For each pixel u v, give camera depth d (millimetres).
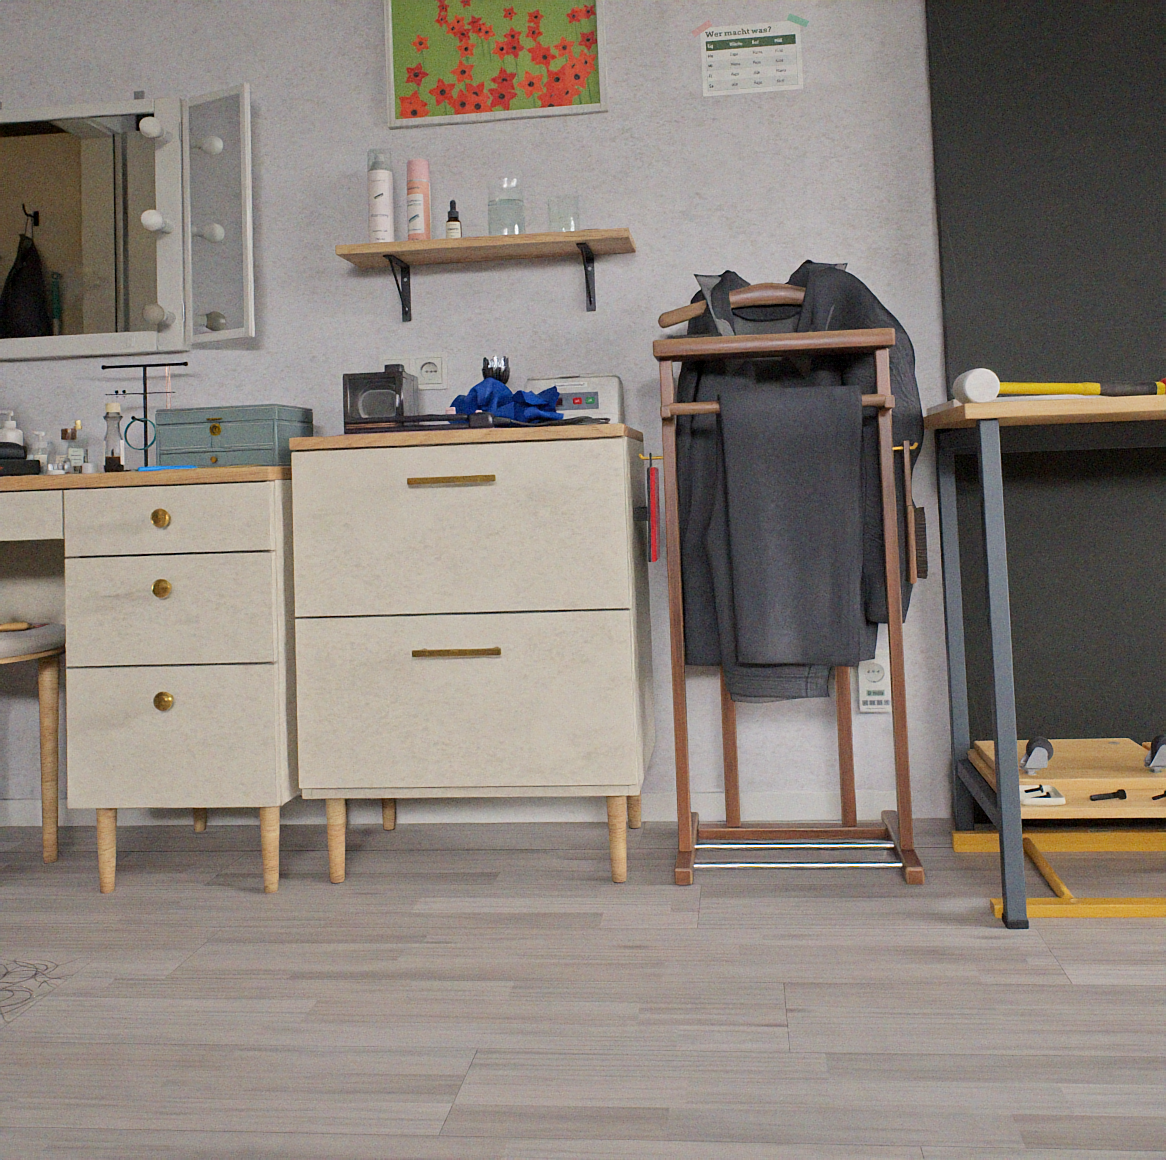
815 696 2011
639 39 2467
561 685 1987
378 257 2387
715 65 2445
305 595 2043
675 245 2436
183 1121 1301
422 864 2154
